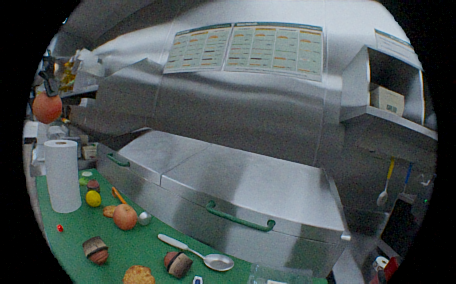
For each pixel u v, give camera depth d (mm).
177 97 968
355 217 568
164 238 358
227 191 423
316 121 679
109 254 237
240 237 370
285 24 691
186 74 940
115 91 720
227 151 723
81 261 172
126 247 285
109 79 655
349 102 515
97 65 1015
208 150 711
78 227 258
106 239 277
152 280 216
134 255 271
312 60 659
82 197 389
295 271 314
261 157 692
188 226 430
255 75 780
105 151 613
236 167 573
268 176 527
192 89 924
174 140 798
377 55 346
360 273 255
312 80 673
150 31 1106
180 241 383
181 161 571
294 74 701
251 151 803
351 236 470
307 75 677
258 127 786
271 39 729
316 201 393
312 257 300
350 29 551
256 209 358
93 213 345
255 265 336
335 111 640
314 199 403
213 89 871
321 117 669
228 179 486
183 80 949
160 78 1024
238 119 823
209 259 335
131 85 818
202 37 888
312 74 667
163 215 468
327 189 456
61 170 266
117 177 573
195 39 909
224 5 827
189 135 937
